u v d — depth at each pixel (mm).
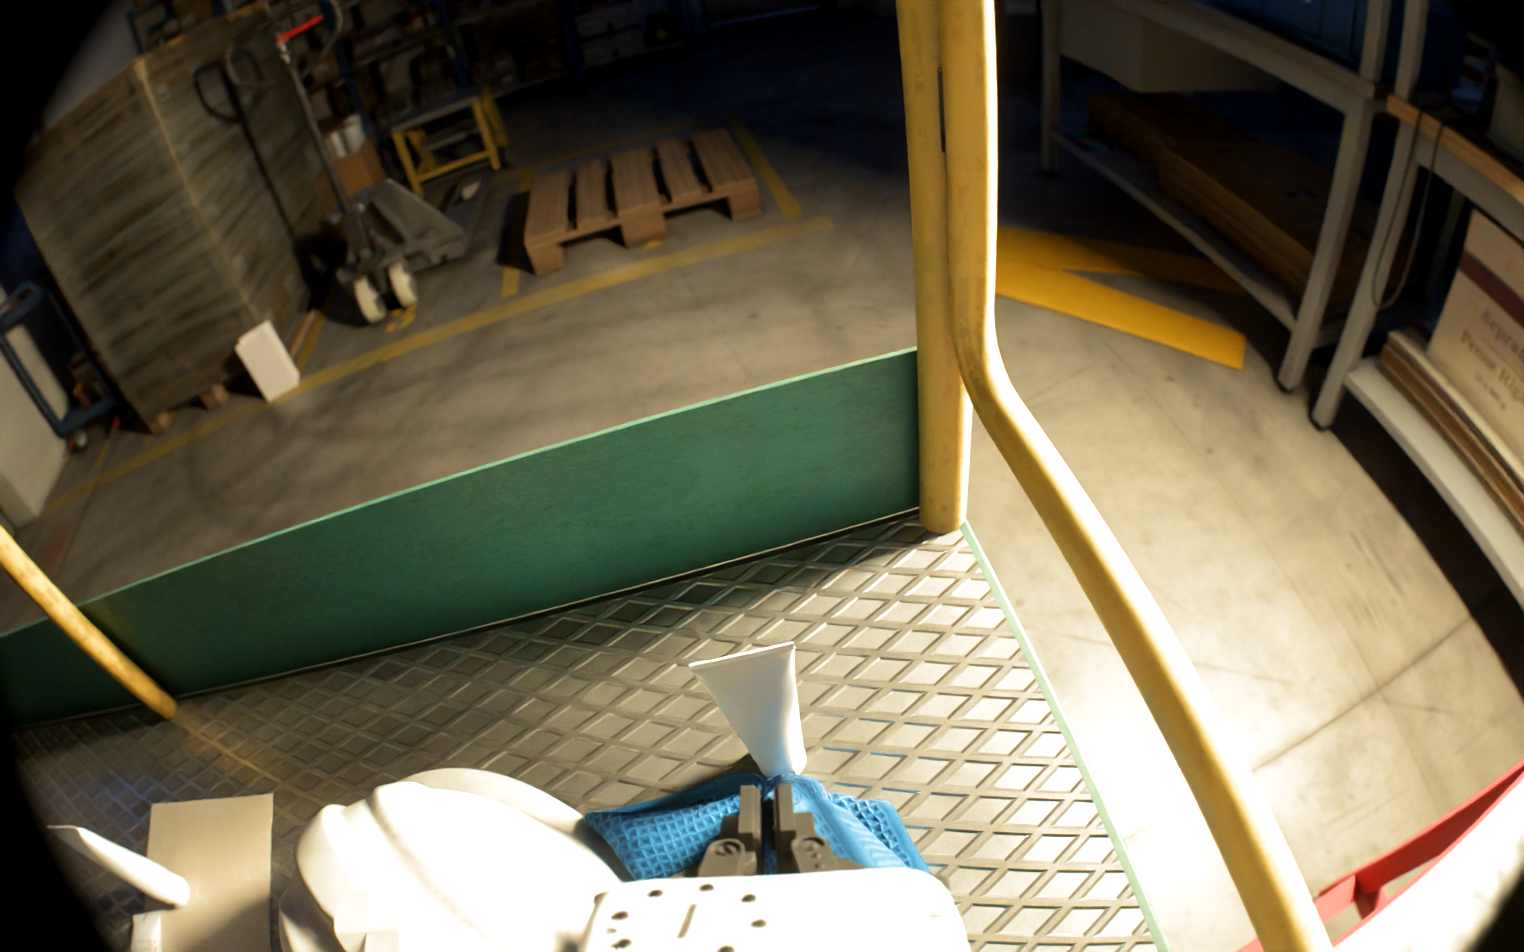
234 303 2021
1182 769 227
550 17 4348
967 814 378
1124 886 331
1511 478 965
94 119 1344
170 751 441
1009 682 431
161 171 1596
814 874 191
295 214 2482
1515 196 704
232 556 402
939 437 451
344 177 2976
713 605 500
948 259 358
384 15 3910
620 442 429
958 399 428
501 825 304
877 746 416
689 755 426
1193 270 1978
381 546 434
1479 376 1033
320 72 3566
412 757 437
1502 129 723
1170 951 300
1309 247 1445
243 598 430
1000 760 398
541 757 433
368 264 2181
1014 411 345
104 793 405
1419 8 734
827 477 493
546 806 395
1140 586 273
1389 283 1498
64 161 1368
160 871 330
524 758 433
